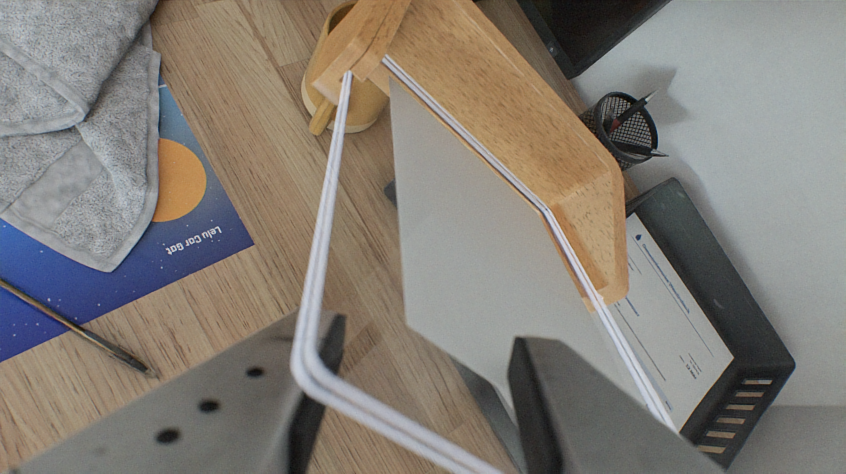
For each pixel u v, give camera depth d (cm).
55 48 39.0
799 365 61.8
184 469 5.4
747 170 57.3
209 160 44.9
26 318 36.1
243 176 45.7
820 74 48.8
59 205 38.7
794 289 58.6
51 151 39.6
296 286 44.6
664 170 64.9
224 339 41.0
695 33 55.7
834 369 58.9
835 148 50.2
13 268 36.7
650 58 60.5
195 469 5.4
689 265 63.4
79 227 38.8
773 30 50.2
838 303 55.7
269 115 48.6
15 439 33.9
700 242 61.2
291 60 51.5
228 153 45.8
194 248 42.1
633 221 63.0
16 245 37.2
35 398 35.0
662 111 62.0
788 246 57.3
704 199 62.4
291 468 6.9
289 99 50.0
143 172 40.7
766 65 51.8
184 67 46.6
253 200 45.4
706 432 56.3
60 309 37.1
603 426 7.1
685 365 59.2
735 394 59.9
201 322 40.7
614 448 6.6
